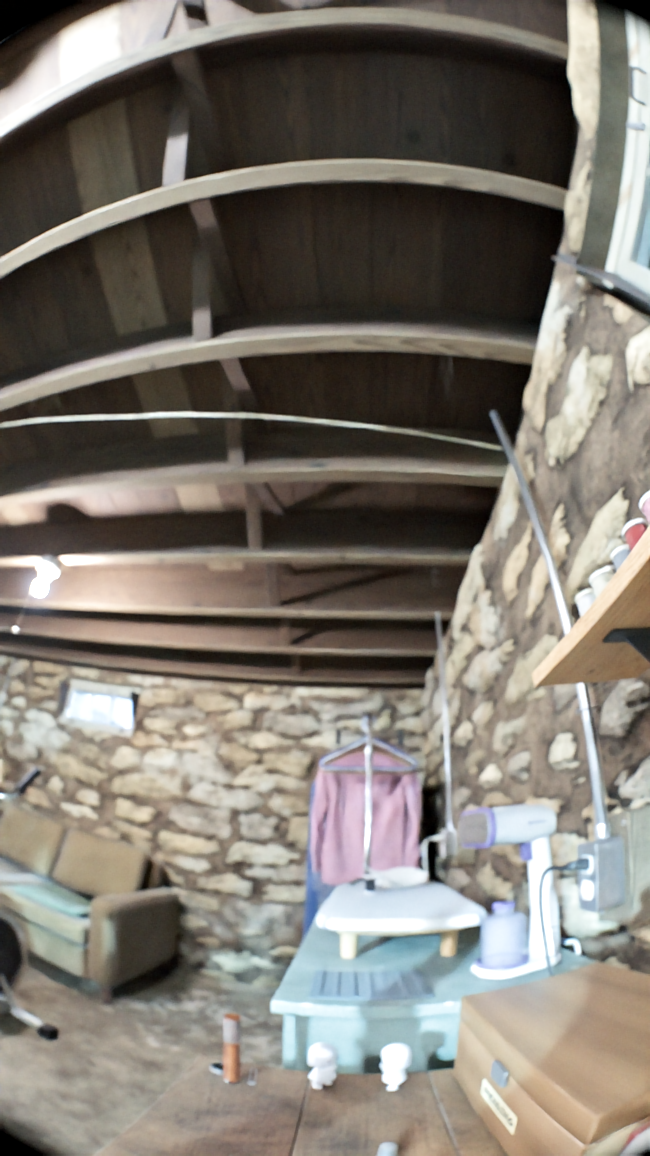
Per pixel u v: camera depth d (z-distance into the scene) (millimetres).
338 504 1642
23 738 2456
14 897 1112
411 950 566
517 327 897
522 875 813
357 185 673
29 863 1582
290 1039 299
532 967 369
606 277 470
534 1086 99
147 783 2331
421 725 2545
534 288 858
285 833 2182
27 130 280
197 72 288
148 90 357
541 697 878
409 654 2217
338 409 1274
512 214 687
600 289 520
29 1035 428
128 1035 727
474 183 506
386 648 2212
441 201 690
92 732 2523
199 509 1682
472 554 1518
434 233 770
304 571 2012
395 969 464
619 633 336
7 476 1340
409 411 1263
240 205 710
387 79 398
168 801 2283
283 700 2673
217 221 628
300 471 1202
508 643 1130
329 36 247
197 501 1642
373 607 1883
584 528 703
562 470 791
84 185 562
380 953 555
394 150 580
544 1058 123
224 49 252
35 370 962
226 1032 232
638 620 323
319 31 223
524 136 481
